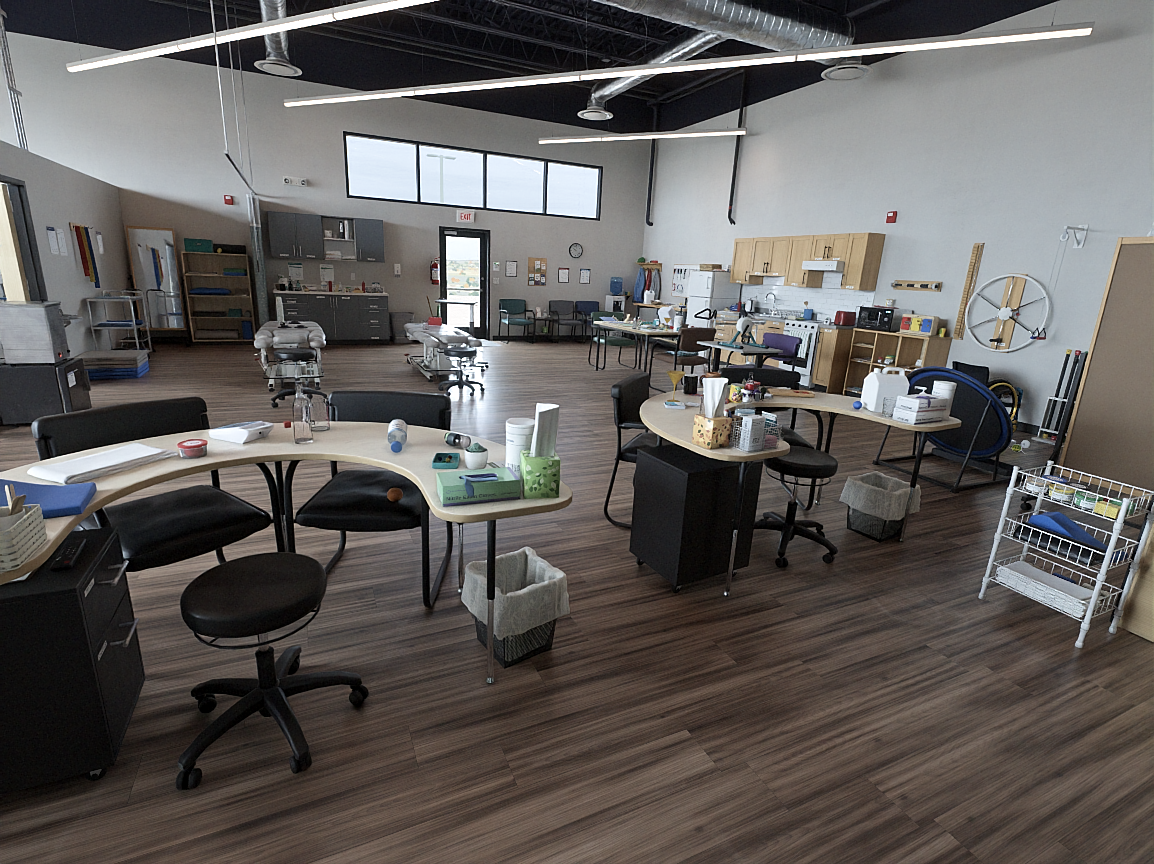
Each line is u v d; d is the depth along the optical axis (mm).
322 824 1507
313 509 2321
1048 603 2522
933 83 6736
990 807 1651
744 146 9601
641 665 2181
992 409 4153
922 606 2679
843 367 7739
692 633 2392
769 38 6159
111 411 2210
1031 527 2550
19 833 1447
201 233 9227
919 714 1999
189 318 9460
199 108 8805
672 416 2953
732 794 1653
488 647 2011
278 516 2314
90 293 7178
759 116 9248
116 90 8355
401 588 2620
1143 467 3548
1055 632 2523
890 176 7303
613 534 3266
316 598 1676
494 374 8001
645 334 7394
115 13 8138
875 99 7411
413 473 1973
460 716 1891
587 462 4482
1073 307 5673
